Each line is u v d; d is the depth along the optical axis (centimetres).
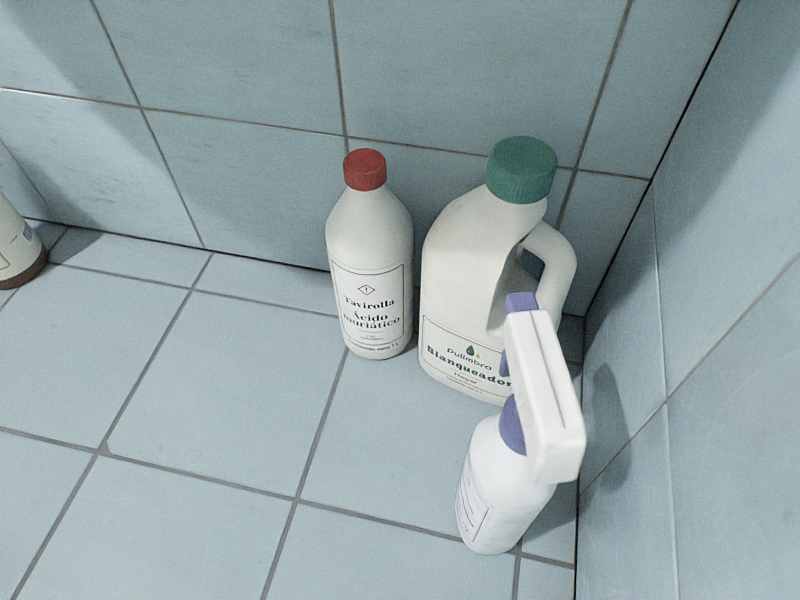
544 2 35.2
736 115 29.8
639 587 31.3
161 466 51.1
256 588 44.8
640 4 34.0
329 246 45.4
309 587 44.8
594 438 47.1
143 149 55.0
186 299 62.7
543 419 25.7
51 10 44.2
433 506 48.6
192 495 49.3
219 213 60.6
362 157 40.6
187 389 55.7
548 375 26.8
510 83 40.3
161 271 65.0
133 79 48.0
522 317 28.9
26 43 47.5
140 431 53.0
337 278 47.8
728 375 25.4
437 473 50.4
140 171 57.9
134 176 58.8
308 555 46.3
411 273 49.0
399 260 45.3
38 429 53.1
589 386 52.4
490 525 38.1
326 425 53.3
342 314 52.7
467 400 54.8
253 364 57.4
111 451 51.8
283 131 49.0
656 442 32.7
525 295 30.1
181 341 59.1
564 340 59.0
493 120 43.1
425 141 46.2
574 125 41.8
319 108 46.0
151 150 54.9
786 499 19.5
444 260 40.8
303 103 45.9
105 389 55.7
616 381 43.6
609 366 46.5
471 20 37.2
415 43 39.4
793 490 19.2
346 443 52.2
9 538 47.2
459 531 46.8
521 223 36.7
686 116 38.2
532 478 27.4
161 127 52.0
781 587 18.9
